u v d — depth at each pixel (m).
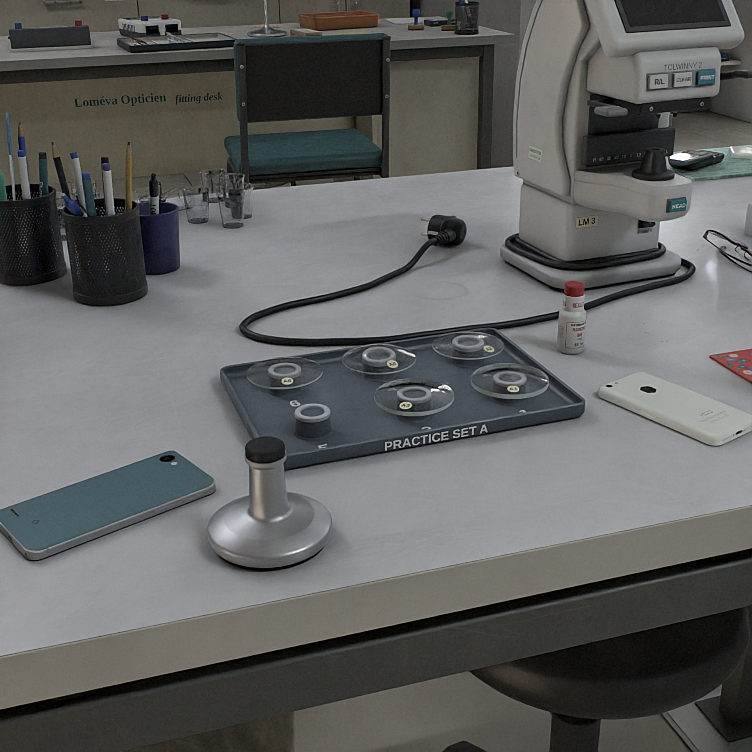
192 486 0.756
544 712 1.639
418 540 0.703
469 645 0.710
